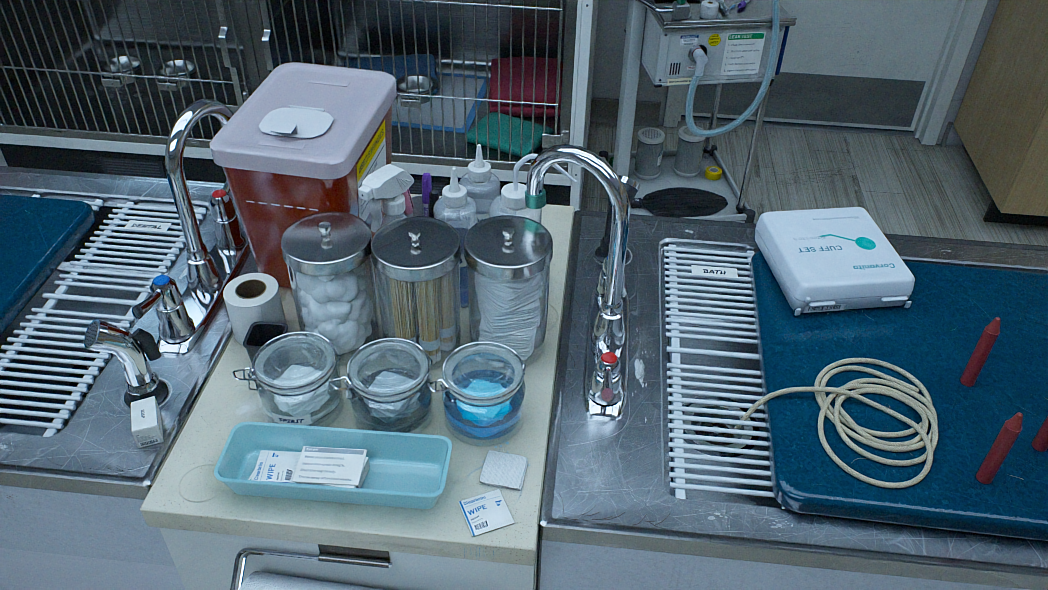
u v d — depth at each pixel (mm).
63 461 1049
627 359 1186
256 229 1224
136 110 3039
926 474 1018
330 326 1131
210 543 1059
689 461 1260
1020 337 1210
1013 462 1041
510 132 2711
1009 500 999
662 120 3541
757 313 1246
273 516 996
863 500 995
